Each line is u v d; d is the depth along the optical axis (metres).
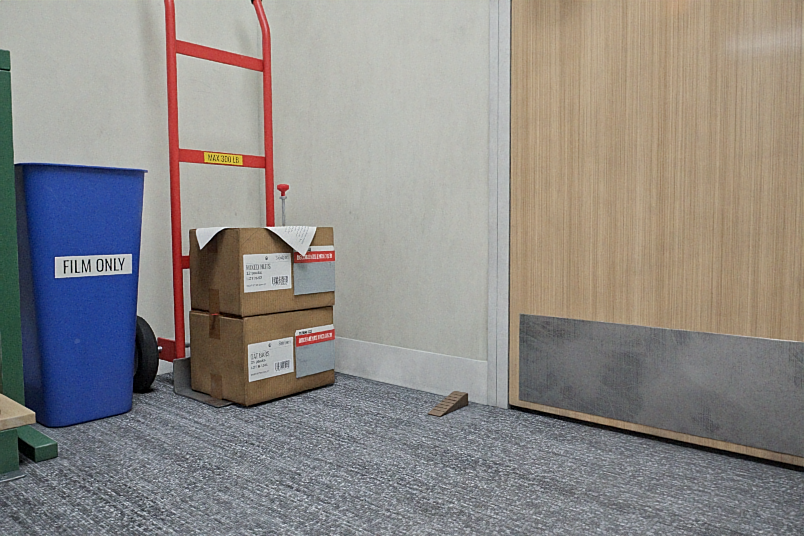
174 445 1.213
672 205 1.180
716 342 1.139
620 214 1.247
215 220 1.926
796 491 0.988
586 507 0.941
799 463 1.061
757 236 1.087
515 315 1.419
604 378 1.285
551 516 0.912
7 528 0.875
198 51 1.635
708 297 1.146
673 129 1.171
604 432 1.281
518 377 1.422
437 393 1.580
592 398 1.305
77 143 1.607
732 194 1.110
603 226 1.271
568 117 1.309
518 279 1.409
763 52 1.065
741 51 1.088
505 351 1.439
